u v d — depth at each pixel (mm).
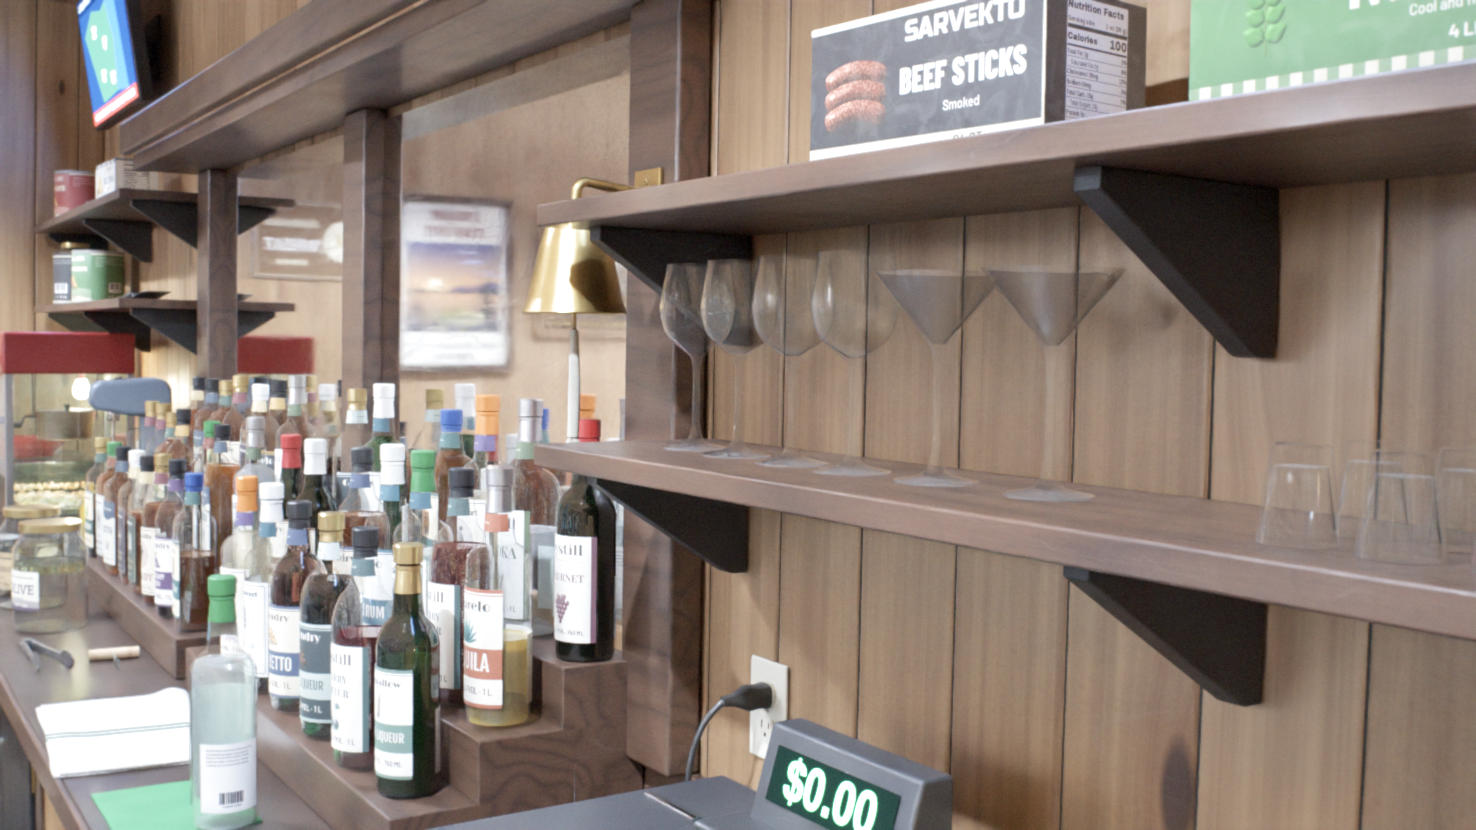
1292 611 1032
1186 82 1105
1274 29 823
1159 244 958
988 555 1297
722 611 1671
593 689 1735
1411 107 699
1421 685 947
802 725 1286
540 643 1846
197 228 3697
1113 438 1173
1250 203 1012
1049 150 905
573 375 1646
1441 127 731
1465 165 875
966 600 1322
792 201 1202
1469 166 879
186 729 2176
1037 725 1248
